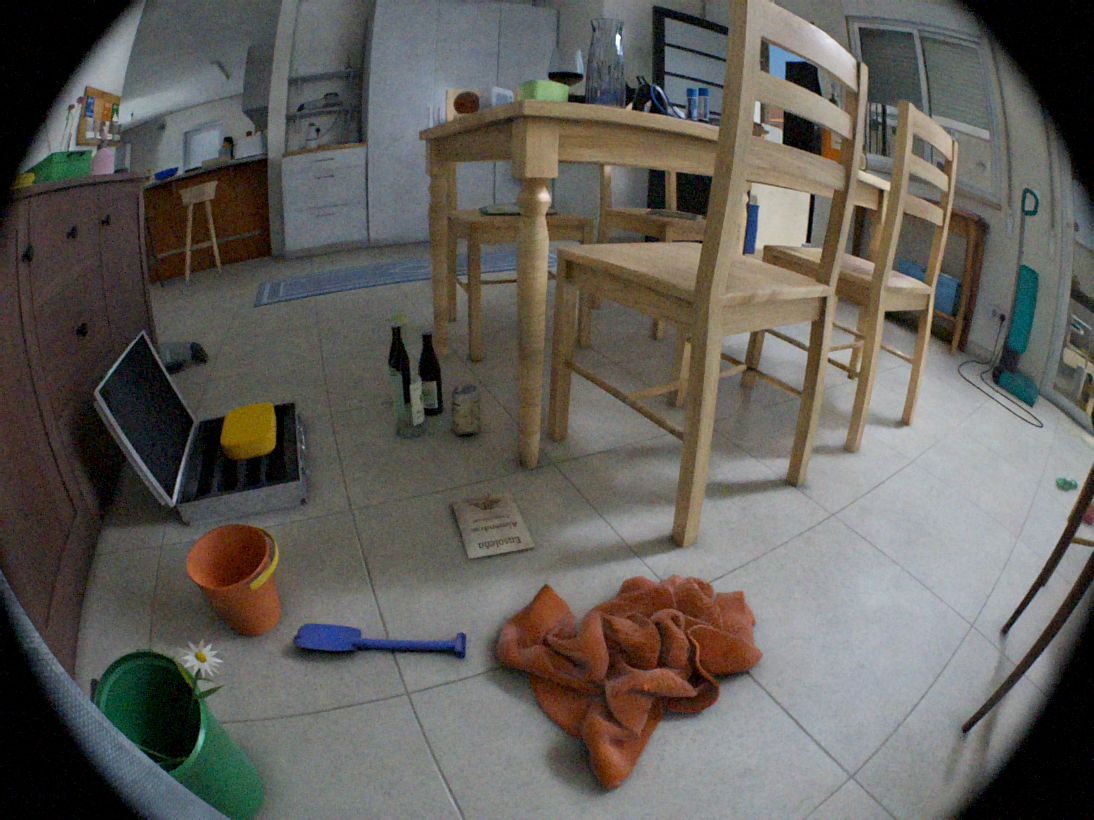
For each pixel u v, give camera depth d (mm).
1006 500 940
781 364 1749
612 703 553
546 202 868
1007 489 985
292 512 936
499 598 783
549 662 638
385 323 2024
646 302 861
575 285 1040
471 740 544
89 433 762
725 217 657
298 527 898
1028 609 578
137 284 1181
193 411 1297
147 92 3624
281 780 429
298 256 3587
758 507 1002
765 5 495
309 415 1305
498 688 625
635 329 2015
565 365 1142
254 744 468
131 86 3026
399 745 524
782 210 4411
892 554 835
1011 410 1467
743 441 1247
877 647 634
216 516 874
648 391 1006
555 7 3475
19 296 420
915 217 2086
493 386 1498
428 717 571
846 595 755
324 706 559
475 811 446
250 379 1513
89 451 749
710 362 765
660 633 672
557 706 596
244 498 893
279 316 2156
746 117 582
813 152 1233
